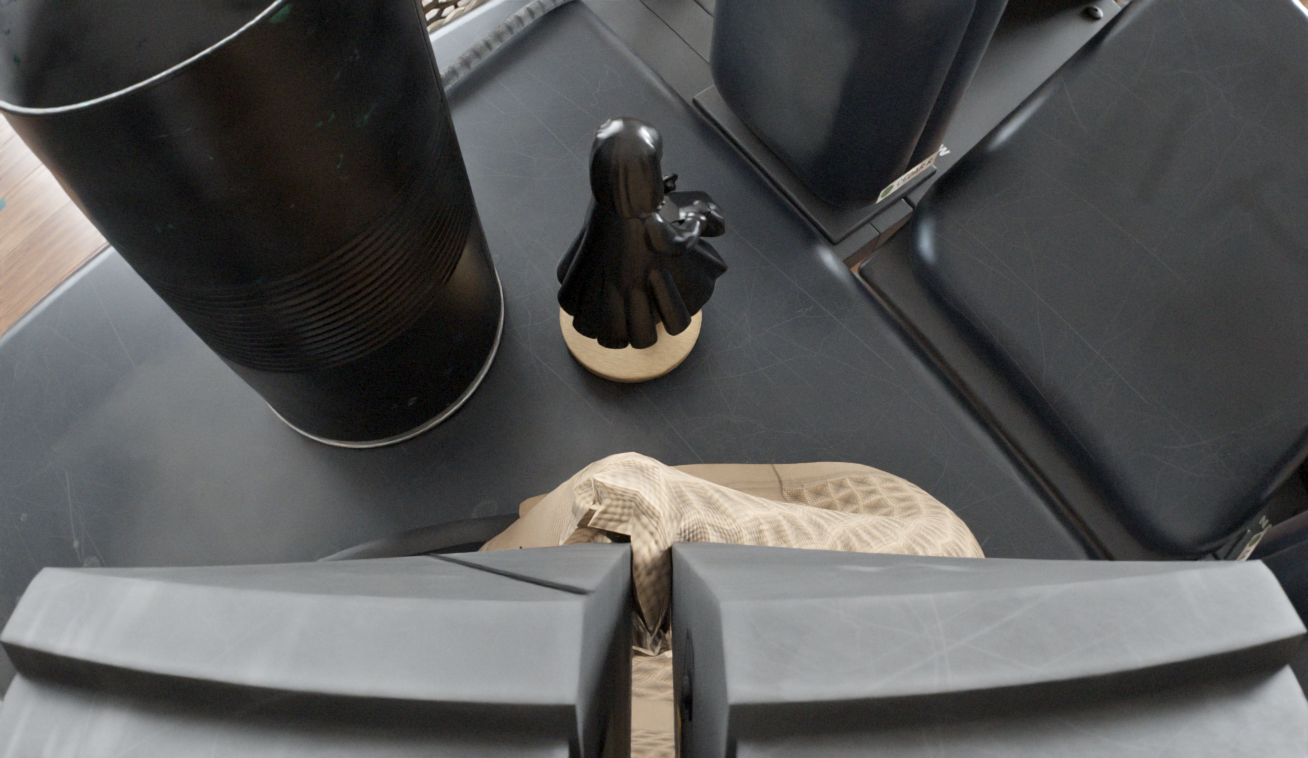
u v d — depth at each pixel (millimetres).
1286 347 295
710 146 371
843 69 300
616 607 66
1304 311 293
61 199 954
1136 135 322
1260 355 298
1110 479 317
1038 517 316
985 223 339
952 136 407
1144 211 318
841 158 339
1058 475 345
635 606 115
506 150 367
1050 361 327
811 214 384
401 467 317
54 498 309
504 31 380
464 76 382
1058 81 338
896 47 274
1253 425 298
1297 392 293
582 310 292
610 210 246
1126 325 317
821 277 349
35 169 973
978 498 318
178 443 318
